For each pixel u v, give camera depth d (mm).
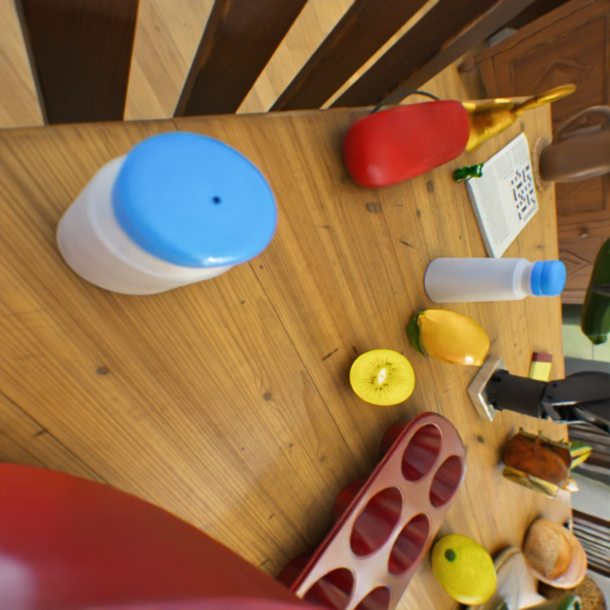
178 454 184
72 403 149
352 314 263
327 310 245
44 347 140
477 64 1588
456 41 263
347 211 246
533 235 510
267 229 83
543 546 649
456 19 252
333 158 231
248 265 198
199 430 190
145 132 155
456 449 345
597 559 1116
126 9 161
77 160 140
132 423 166
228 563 62
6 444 136
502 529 582
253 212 79
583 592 760
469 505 469
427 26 267
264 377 215
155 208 66
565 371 1175
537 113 463
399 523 287
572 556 645
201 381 187
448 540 388
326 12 1095
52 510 58
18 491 63
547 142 486
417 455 328
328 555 229
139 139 154
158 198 66
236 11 183
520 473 485
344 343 261
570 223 1694
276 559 241
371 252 269
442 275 309
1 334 131
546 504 781
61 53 174
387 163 217
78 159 140
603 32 1258
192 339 181
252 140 190
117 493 86
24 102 654
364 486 252
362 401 284
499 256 413
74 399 149
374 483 255
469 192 359
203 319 184
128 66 198
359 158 215
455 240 355
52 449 146
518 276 266
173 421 180
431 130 237
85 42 172
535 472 473
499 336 468
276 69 1001
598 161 422
